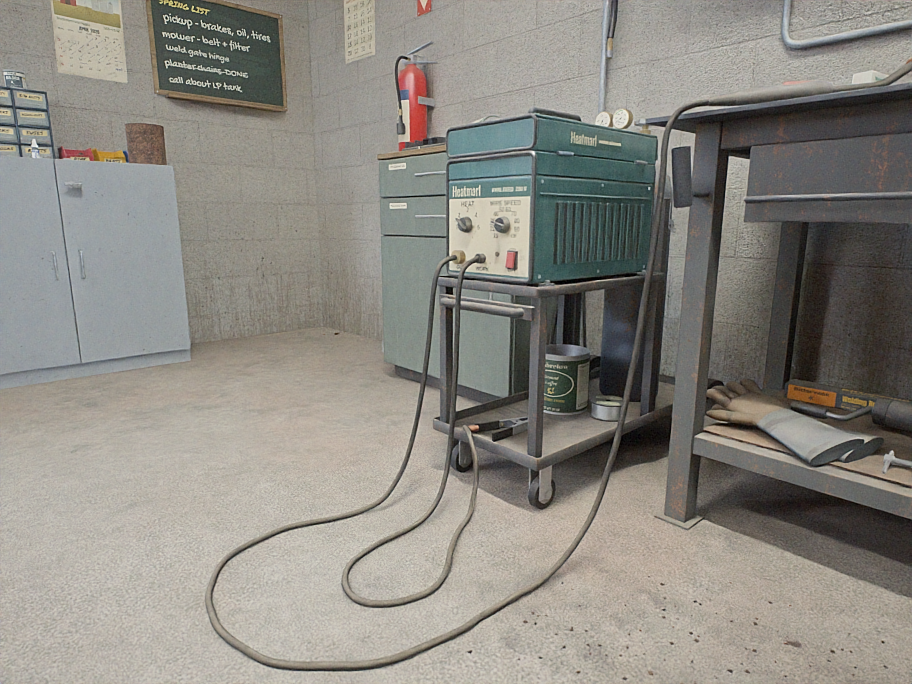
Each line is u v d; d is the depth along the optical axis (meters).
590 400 1.617
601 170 1.333
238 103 3.097
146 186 2.547
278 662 0.878
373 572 1.121
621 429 1.141
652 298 1.544
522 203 1.218
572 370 1.609
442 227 2.110
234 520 1.314
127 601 1.035
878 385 1.541
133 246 2.550
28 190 2.275
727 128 1.114
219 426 1.911
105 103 2.751
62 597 1.046
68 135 2.675
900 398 1.369
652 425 1.925
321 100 3.362
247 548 1.202
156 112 2.899
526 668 0.882
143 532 1.263
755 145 1.082
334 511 1.355
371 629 0.965
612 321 1.732
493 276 1.310
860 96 0.900
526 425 1.509
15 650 0.917
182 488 1.470
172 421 1.958
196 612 1.006
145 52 2.828
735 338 1.800
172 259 2.664
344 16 3.078
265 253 3.387
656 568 1.135
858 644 0.932
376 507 1.374
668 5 1.811
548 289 1.224
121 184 2.483
